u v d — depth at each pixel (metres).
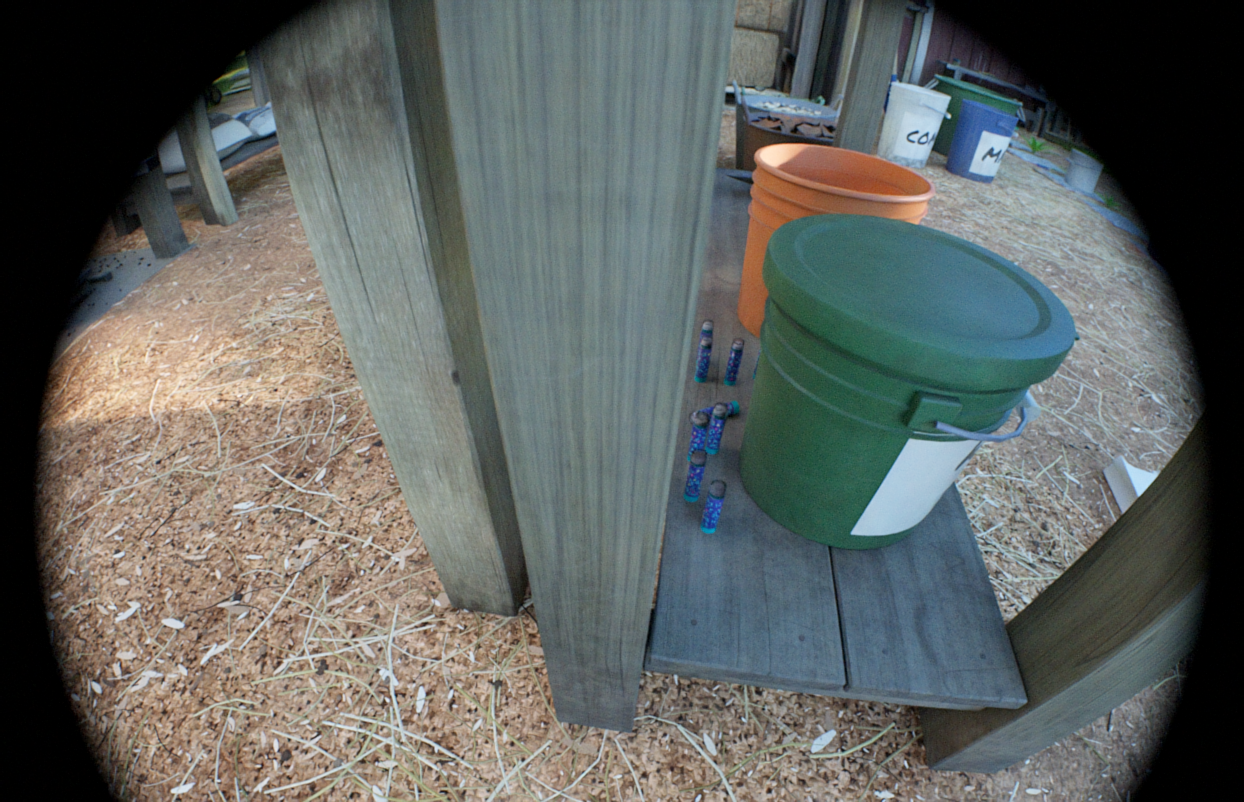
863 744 0.569
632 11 0.124
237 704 0.567
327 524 0.754
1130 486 0.823
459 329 0.377
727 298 0.856
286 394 0.963
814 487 0.464
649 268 0.182
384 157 0.270
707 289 0.875
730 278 0.909
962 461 0.421
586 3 0.124
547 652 0.441
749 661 0.428
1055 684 0.383
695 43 0.129
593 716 0.548
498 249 0.184
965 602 0.472
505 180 0.165
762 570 0.490
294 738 0.547
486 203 0.171
